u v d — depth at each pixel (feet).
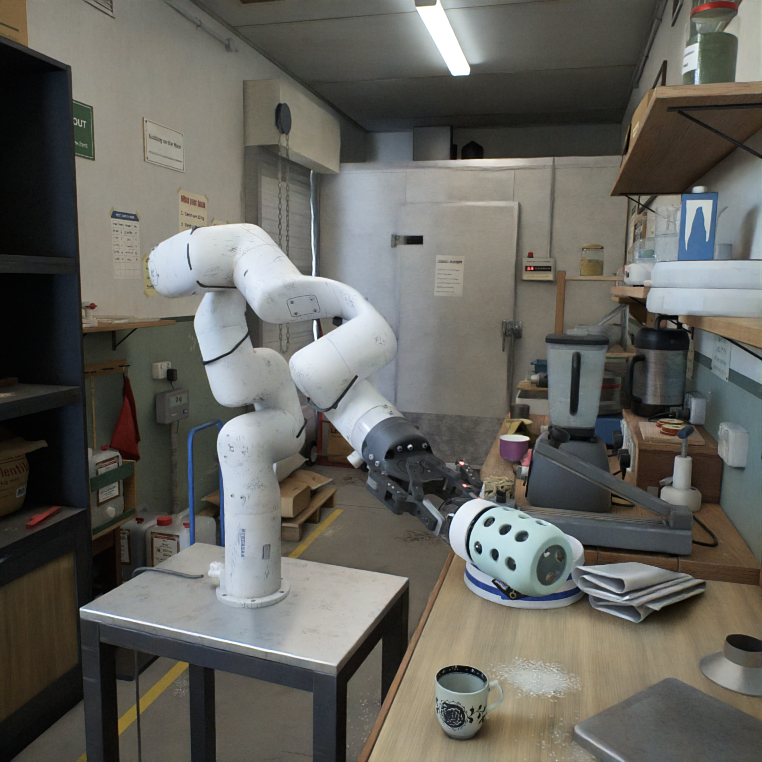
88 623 3.781
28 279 7.331
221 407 13.822
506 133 21.318
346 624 3.659
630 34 13.445
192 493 9.348
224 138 13.395
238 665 3.473
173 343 12.010
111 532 8.981
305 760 6.842
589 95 17.787
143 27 10.741
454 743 2.748
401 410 17.883
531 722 2.887
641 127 5.003
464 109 19.408
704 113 4.539
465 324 17.186
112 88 10.099
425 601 10.306
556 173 16.465
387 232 17.658
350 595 3.999
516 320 17.139
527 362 17.204
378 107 19.335
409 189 17.379
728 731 2.772
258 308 3.178
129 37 10.421
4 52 6.369
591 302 16.644
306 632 3.569
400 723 2.867
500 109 19.347
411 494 2.606
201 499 12.865
